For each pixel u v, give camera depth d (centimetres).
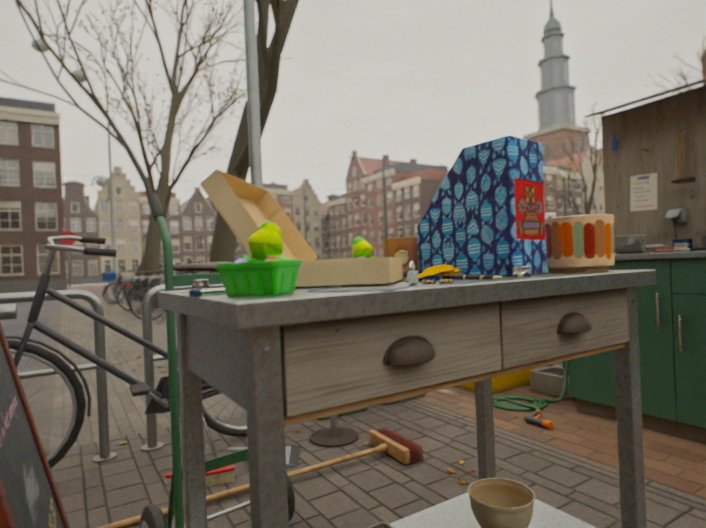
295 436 249.2
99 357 208.4
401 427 255.8
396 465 207.9
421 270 120.0
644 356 235.3
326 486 190.7
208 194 89.4
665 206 264.9
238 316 56.3
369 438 241.7
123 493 192.5
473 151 106.1
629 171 281.0
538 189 105.6
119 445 247.4
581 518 159.5
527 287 84.2
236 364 69.7
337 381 66.8
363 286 83.8
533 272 103.3
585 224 103.8
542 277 89.7
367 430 253.6
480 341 81.9
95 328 228.3
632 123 278.4
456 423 258.4
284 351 62.7
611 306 103.5
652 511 161.9
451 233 111.9
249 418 62.5
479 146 104.7
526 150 102.8
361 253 122.5
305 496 183.1
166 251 132.3
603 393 254.2
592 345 99.4
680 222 255.8
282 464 62.1
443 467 203.8
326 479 198.3
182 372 98.9
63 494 193.9
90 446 247.6
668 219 263.9
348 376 67.7
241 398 68.3
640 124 274.6
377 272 83.5
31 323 192.0
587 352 100.1
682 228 258.1
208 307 66.8
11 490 80.2
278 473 61.8
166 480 202.8
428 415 274.9
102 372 228.9
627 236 267.4
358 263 84.0
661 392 229.2
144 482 202.0
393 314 72.2
